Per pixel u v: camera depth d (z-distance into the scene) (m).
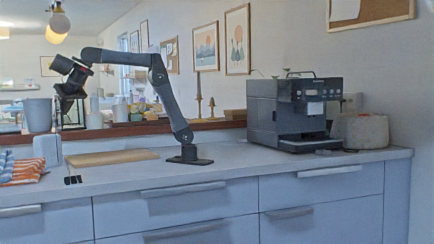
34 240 1.285
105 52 1.447
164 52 5.092
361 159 1.707
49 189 1.274
